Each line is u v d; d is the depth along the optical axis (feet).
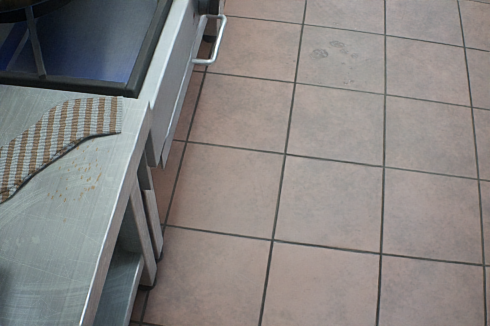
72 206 2.216
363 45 4.888
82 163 2.331
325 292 3.633
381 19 5.087
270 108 4.471
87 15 3.801
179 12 2.967
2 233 2.138
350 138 4.323
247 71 4.686
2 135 2.405
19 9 3.088
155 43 2.843
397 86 4.631
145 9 3.834
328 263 3.748
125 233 3.102
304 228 3.891
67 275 2.051
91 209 2.211
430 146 4.296
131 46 3.631
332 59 4.783
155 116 2.759
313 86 4.608
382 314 3.549
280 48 4.842
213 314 3.538
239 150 4.243
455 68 4.769
